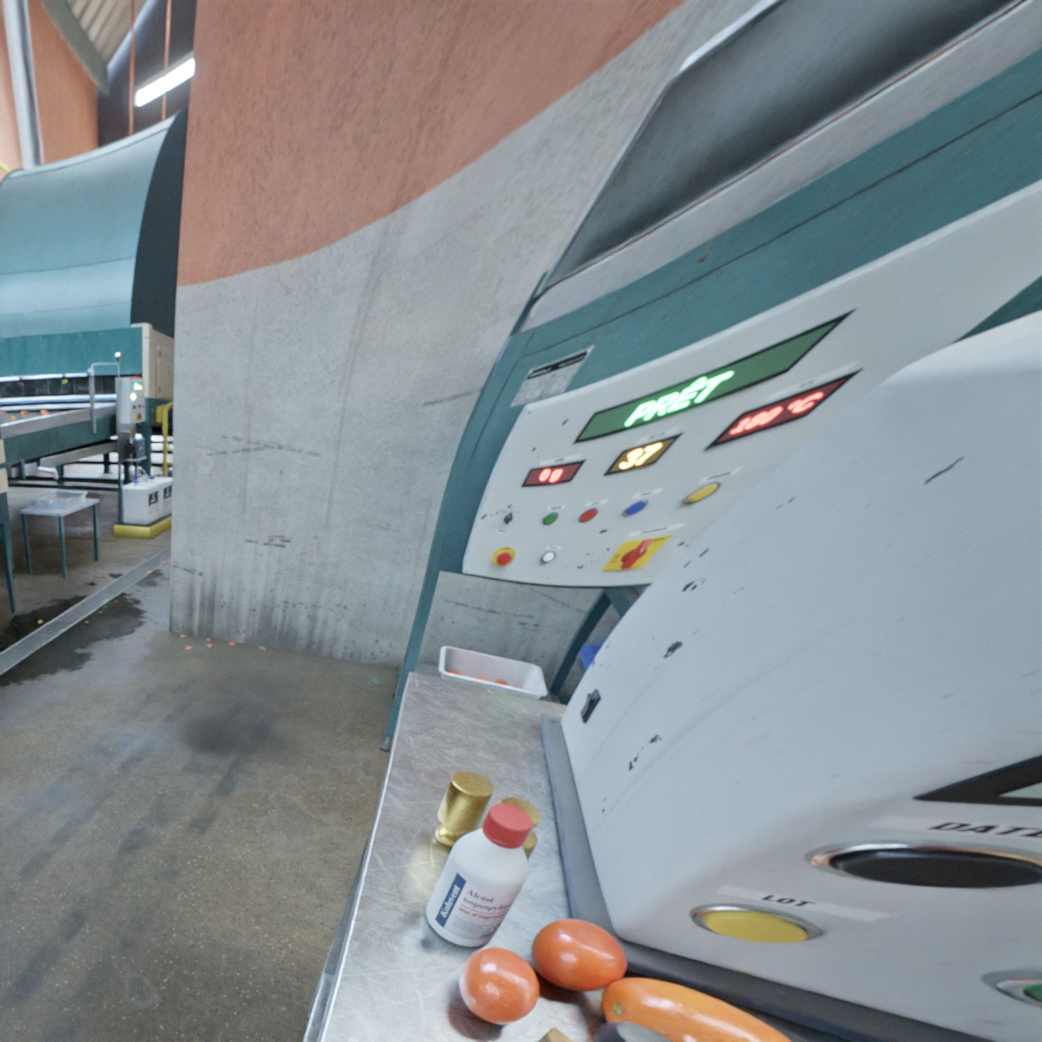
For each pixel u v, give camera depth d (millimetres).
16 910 1707
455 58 1991
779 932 407
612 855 497
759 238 1433
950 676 368
